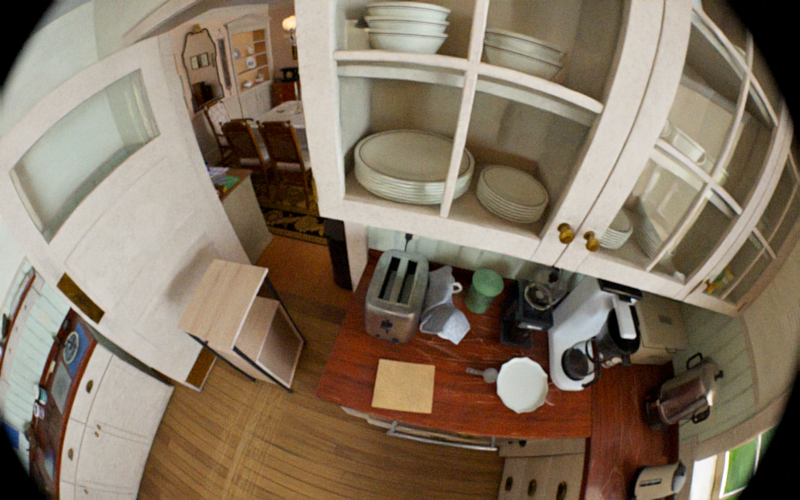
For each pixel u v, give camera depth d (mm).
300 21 247
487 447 806
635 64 164
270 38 3530
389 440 1340
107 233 669
